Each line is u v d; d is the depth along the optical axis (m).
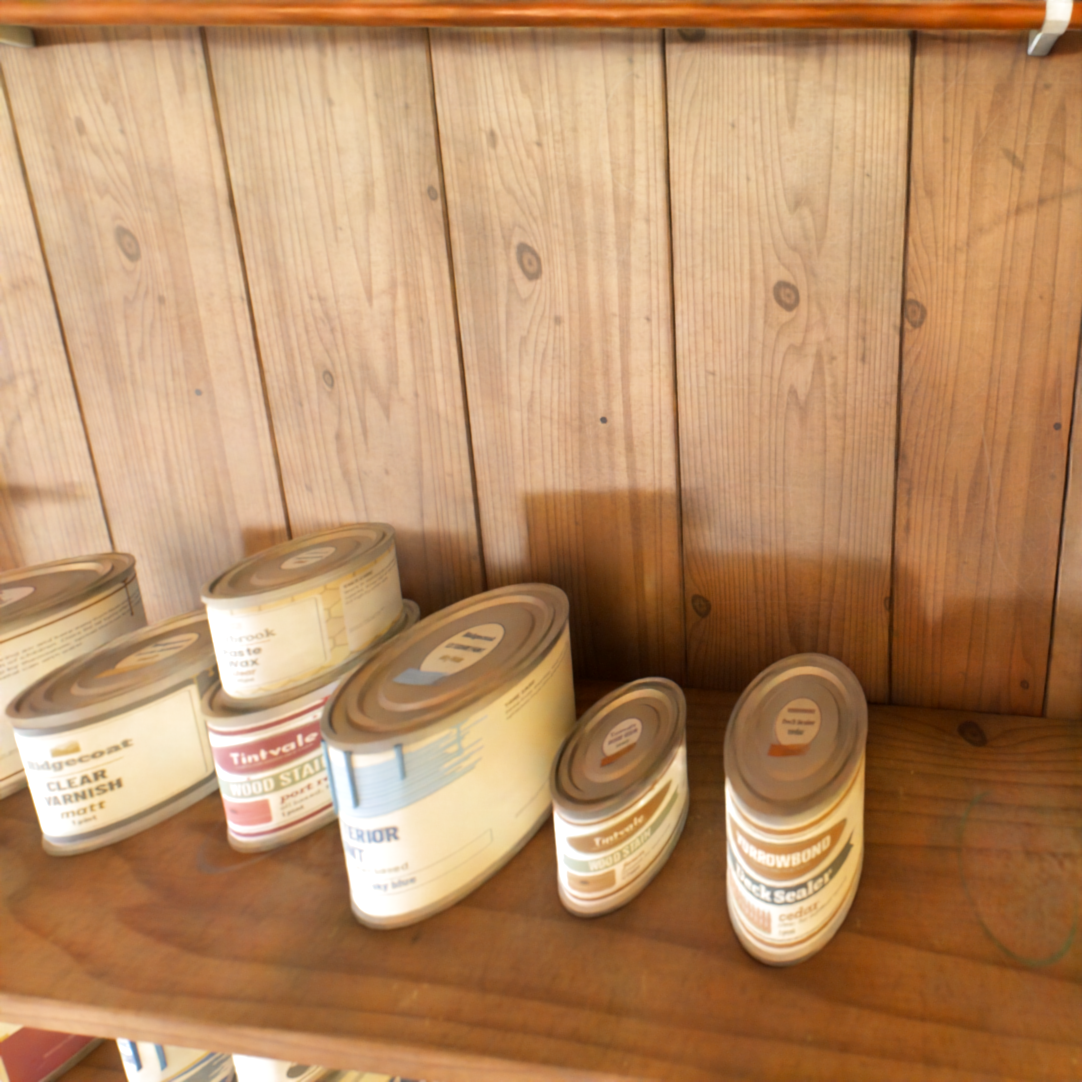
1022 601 0.323
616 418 0.321
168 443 0.346
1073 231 0.285
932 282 0.294
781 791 0.210
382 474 0.339
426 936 0.215
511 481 0.334
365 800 0.207
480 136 0.298
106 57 0.305
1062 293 0.291
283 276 0.321
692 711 0.330
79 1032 0.194
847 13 0.241
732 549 0.331
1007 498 0.313
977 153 0.281
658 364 0.314
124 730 0.244
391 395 0.329
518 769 0.245
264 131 0.306
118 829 0.247
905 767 0.297
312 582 0.245
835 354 0.305
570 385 0.320
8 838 0.246
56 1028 0.194
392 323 0.321
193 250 0.322
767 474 0.321
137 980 0.199
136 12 0.263
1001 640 0.329
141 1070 0.270
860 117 0.282
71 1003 0.193
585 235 0.304
